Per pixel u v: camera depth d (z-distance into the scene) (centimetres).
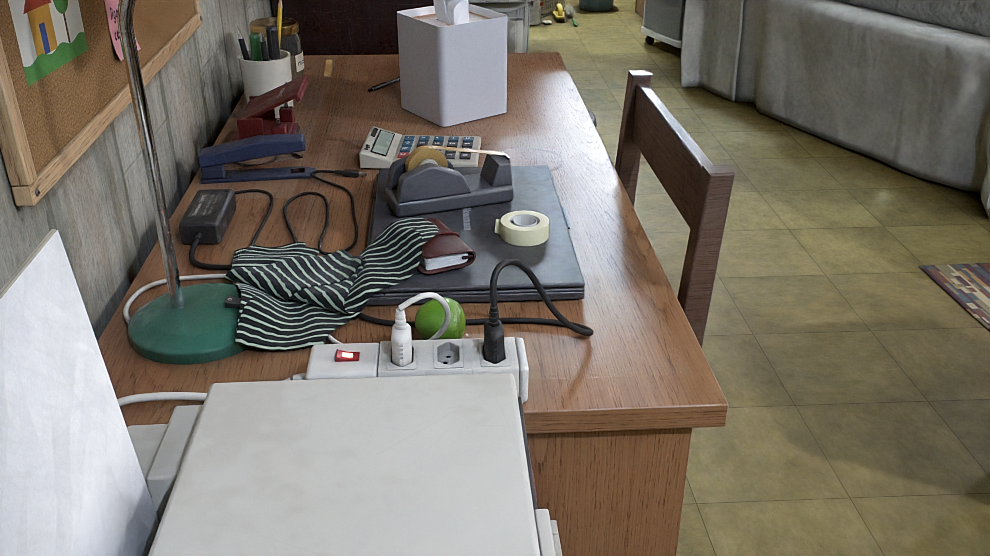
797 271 263.1
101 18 95.6
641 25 524.4
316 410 68.6
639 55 467.9
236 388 71.0
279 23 146.8
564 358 87.1
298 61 156.5
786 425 200.5
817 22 347.8
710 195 94.4
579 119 148.4
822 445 194.6
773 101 376.2
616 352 88.1
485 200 112.2
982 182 294.1
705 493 181.3
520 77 169.1
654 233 284.9
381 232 106.2
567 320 85.9
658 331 91.4
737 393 210.8
